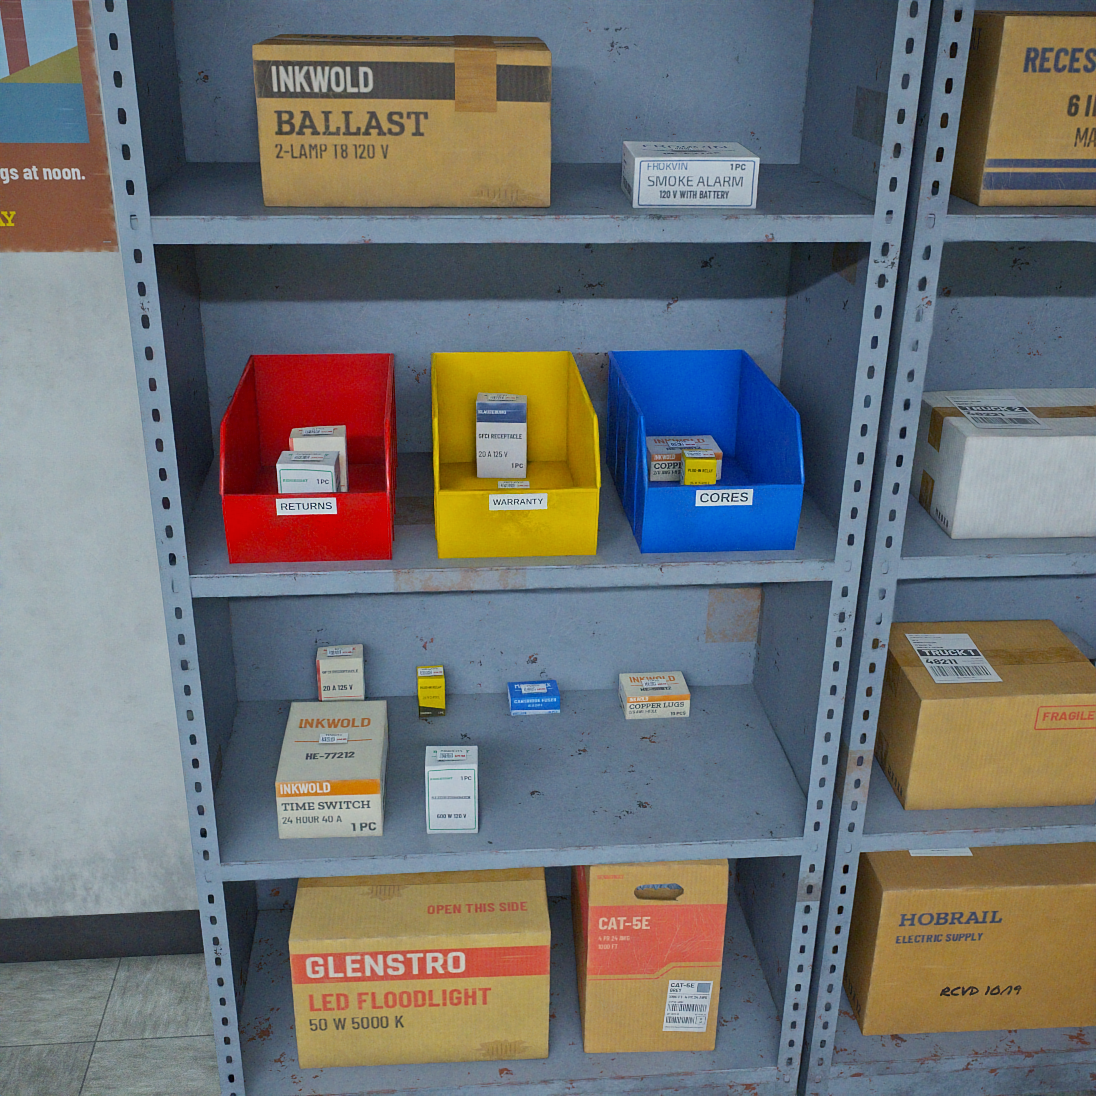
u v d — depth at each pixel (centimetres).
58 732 224.2
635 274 200.1
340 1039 205.1
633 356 198.9
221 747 206.1
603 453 209.1
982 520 177.9
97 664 219.7
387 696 226.1
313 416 198.2
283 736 213.9
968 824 194.2
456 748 189.5
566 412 201.6
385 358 195.5
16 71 181.3
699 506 169.9
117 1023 229.1
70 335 196.9
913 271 157.2
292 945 196.9
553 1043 213.0
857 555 172.3
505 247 196.7
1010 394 191.1
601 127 190.8
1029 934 208.7
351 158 151.1
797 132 193.7
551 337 203.0
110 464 205.7
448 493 165.4
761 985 225.9
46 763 226.5
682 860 197.4
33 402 200.5
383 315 199.2
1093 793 198.0
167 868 237.7
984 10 177.1
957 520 177.6
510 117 150.6
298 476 168.1
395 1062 207.8
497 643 224.1
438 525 168.0
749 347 206.5
